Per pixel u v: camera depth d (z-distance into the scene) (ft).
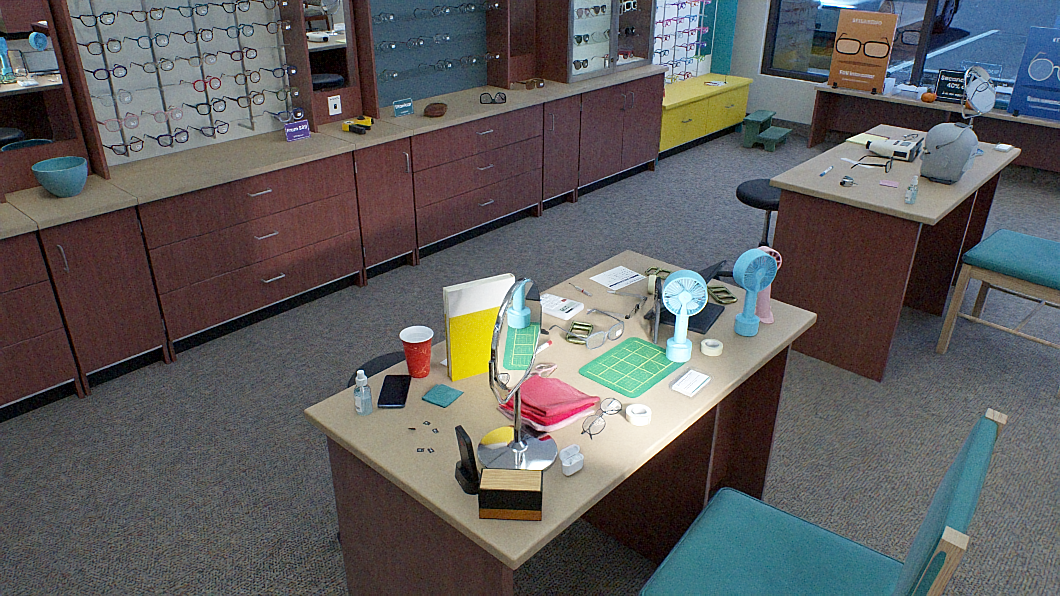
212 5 10.877
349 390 5.966
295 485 8.632
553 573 7.528
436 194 13.573
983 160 11.435
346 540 6.164
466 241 14.837
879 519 8.219
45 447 9.197
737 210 16.431
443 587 5.297
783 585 5.417
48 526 8.043
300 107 12.151
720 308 7.128
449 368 6.097
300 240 11.772
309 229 11.832
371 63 12.816
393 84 13.966
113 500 8.397
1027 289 10.191
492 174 14.476
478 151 14.014
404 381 6.035
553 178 15.864
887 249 9.889
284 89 11.933
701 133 20.233
